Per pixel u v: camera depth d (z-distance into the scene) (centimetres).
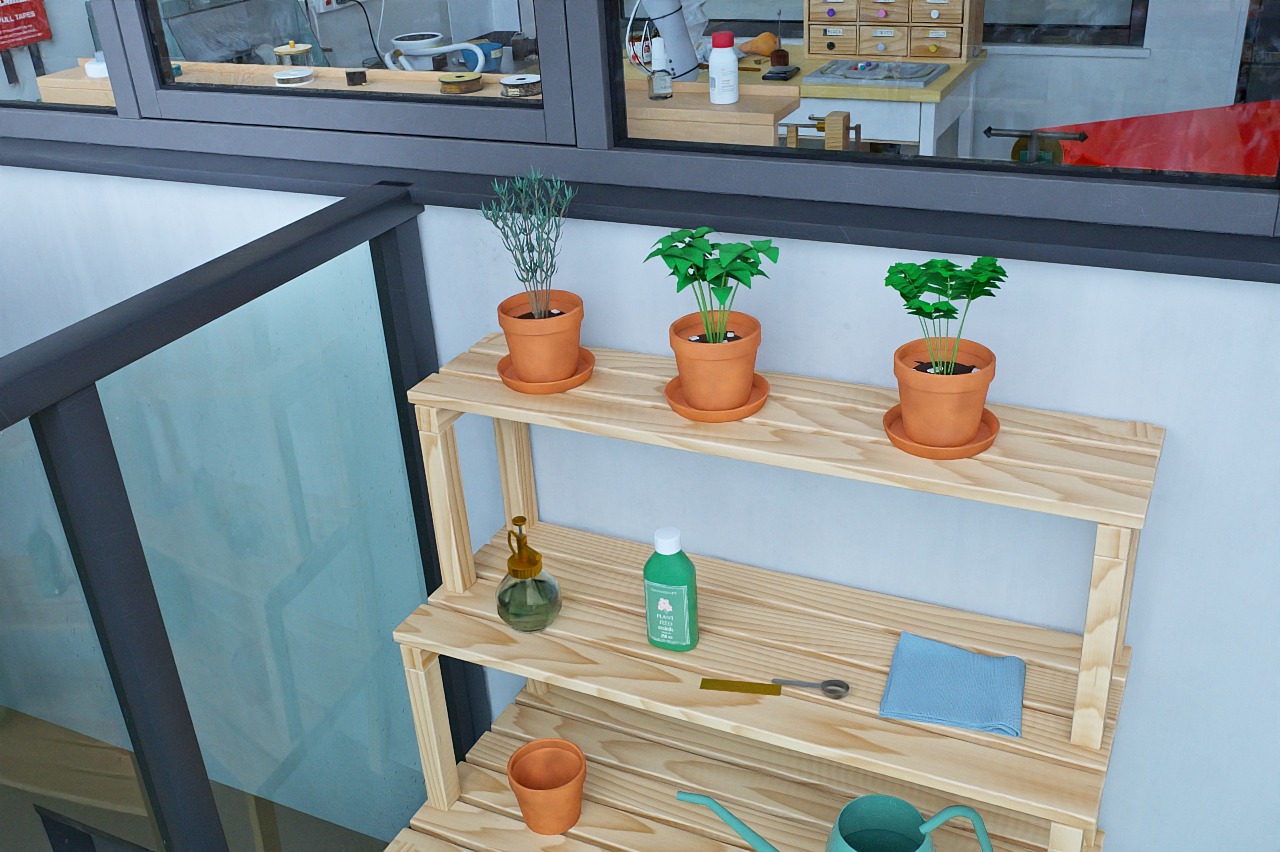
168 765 134.1
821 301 140.6
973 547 145.9
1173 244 121.2
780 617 149.8
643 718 177.3
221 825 143.3
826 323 141.6
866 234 131.5
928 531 147.6
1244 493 128.9
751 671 141.0
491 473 175.0
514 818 163.1
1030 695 134.5
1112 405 131.0
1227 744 142.5
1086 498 116.6
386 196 153.0
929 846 136.9
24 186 192.0
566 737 174.7
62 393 113.5
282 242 139.1
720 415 134.0
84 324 119.9
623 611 154.3
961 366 127.5
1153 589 138.1
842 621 149.4
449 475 151.2
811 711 134.4
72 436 116.2
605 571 161.0
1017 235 126.2
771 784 164.1
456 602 156.8
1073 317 128.7
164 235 183.1
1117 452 123.9
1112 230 125.8
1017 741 128.3
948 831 154.9
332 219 145.7
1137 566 137.8
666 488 162.3
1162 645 140.6
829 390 140.4
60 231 192.9
